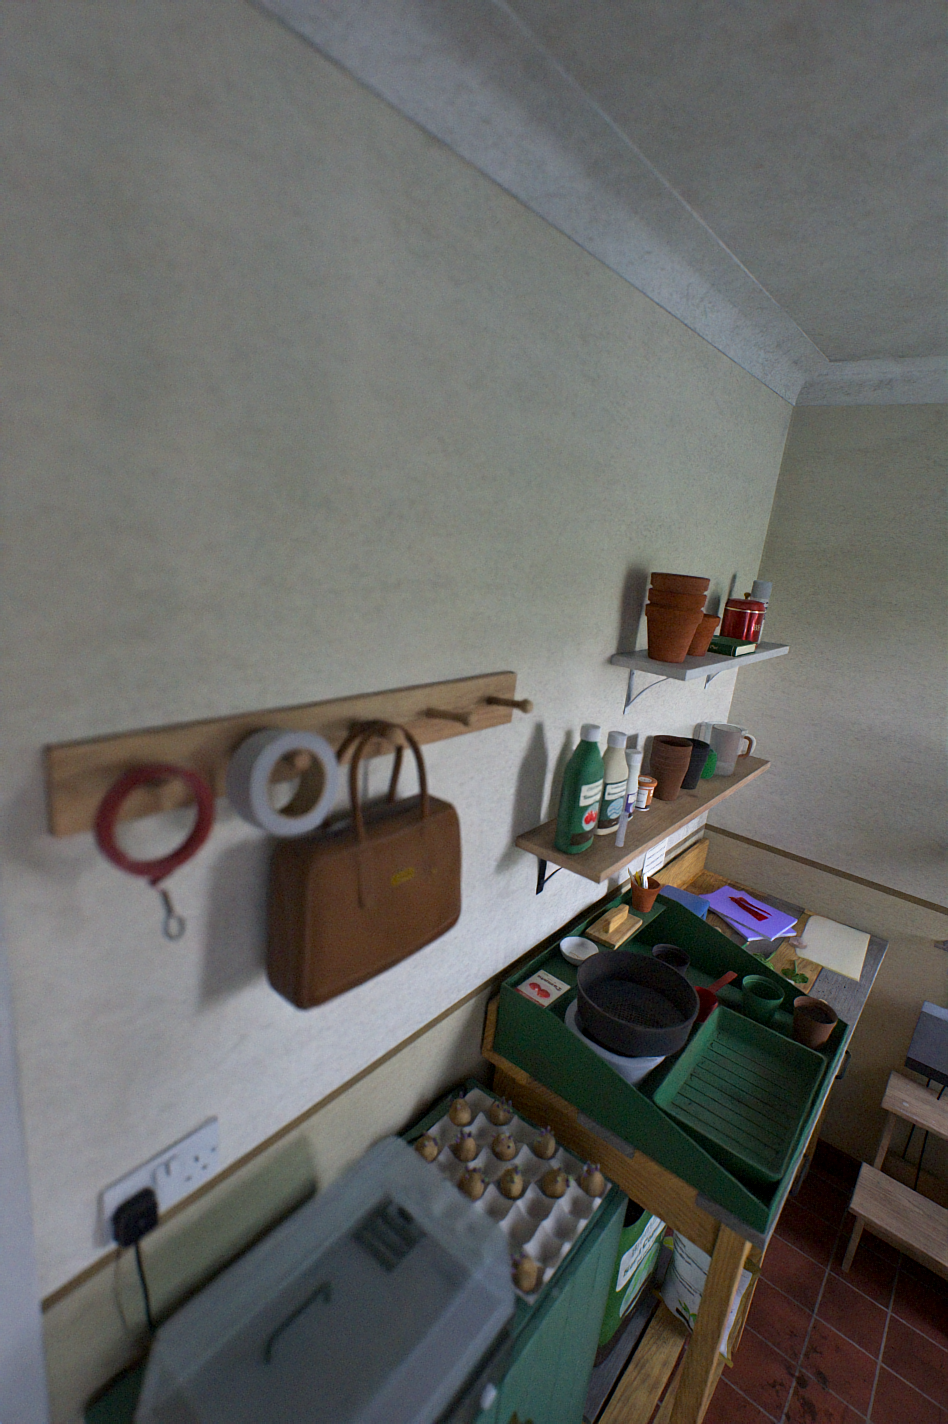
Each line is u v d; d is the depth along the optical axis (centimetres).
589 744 124.3
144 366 60.7
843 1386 162.3
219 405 66.8
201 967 81.7
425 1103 130.8
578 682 136.8
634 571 143.9
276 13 61.4
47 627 59.8
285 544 76.4
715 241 116.7
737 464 173.5
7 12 48.2
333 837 82.7
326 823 86.3
